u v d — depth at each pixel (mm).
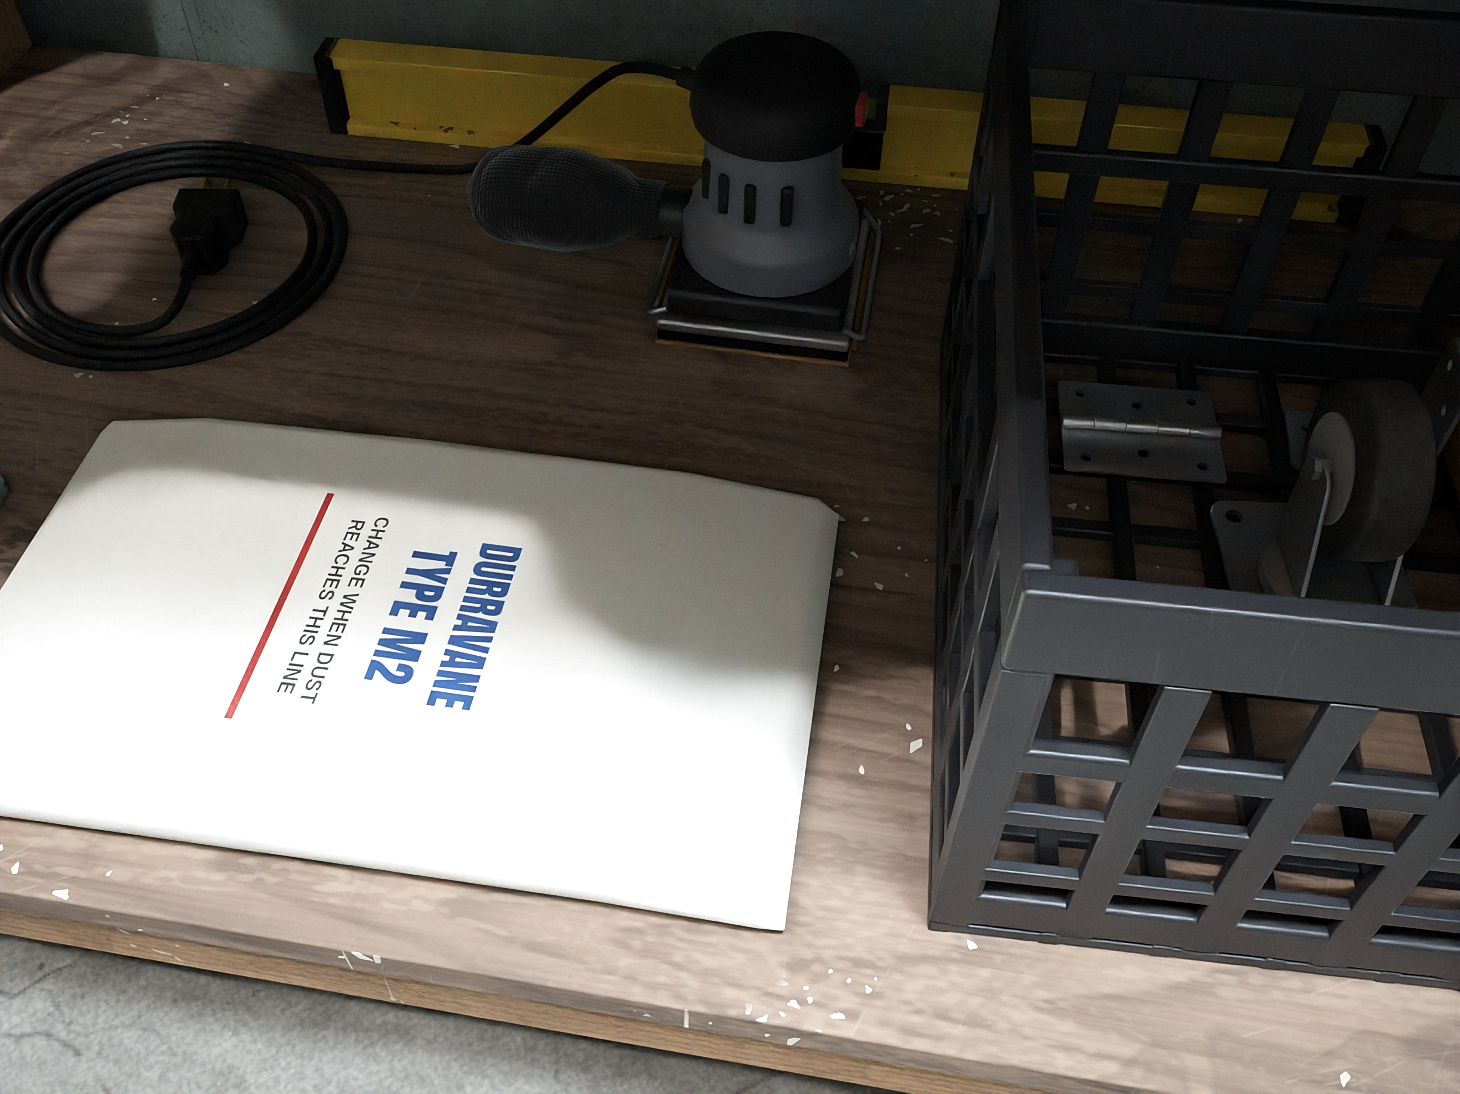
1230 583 608
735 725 545
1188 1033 488
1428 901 522
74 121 851
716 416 689
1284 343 688
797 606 588
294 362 710
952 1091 549
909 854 532
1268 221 641
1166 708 391
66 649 560
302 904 515
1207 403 685
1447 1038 488
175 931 518
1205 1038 487
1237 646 366
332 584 579
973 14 821
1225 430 684
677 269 715
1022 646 377
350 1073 720
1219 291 678
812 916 515
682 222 715
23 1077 716
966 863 470
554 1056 727
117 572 586
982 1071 488
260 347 718
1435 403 643
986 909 494
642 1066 724
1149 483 662
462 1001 565
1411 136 601
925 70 853
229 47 926
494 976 499
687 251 715
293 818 508
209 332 719
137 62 897
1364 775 412
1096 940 503
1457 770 399
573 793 517
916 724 571
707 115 646
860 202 756
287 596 575
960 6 819
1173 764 411
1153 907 486
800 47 658
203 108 863
